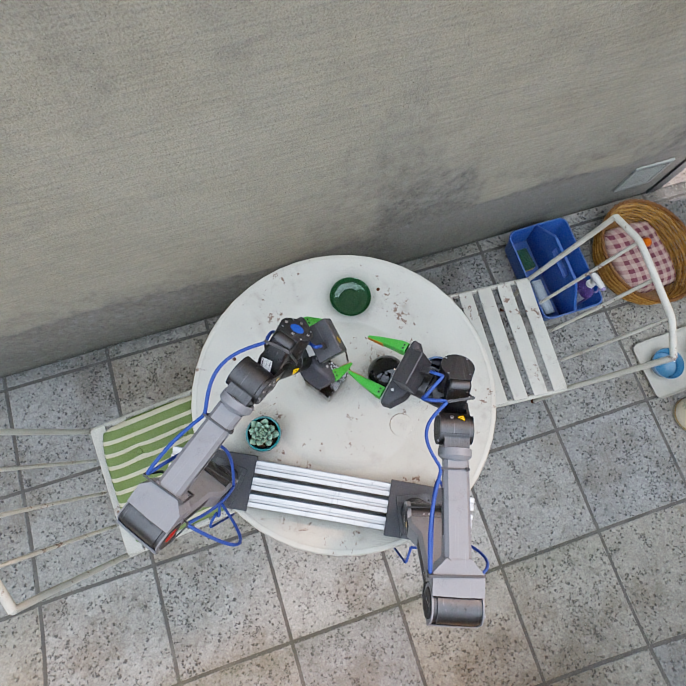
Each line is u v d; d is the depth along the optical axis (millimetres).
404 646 1803
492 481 1957
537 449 1994
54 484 1896
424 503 1083
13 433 1213
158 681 1748
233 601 1819
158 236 1349
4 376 1990
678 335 2130
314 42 891
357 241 1796
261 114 1024
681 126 1728
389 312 1358
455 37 987
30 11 698
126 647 1770
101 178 1057
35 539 1847
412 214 1724
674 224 2147
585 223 2251
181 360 2030
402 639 1808
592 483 1969
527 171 1686
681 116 1652
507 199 1865
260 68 909
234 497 1191
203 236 1422
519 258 2068
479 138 1383
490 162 1540
